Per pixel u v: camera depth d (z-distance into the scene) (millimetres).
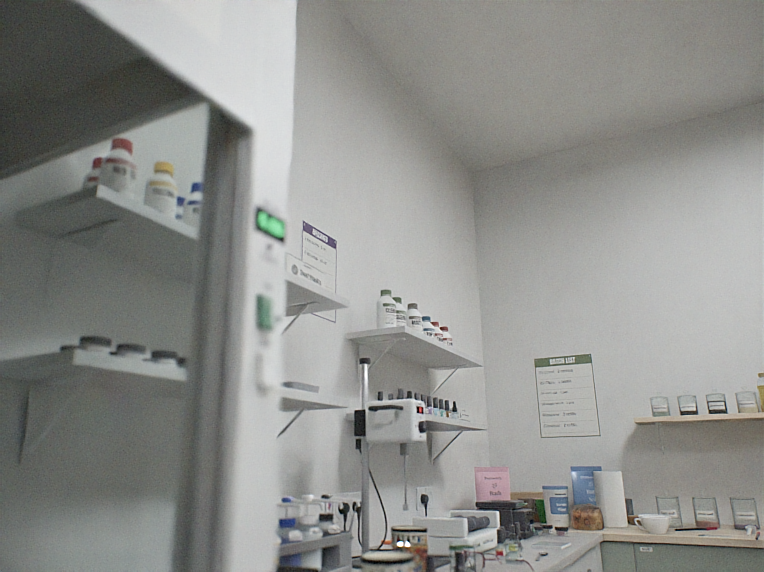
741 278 2845
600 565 2232
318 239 1972
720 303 2860
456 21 2445
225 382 567
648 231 3103
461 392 2968
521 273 3376
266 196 647
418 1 2339
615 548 2286
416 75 2779
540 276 3318
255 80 661
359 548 1924
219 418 559
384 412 1658
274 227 648
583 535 2242
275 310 632
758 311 2777
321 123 2111
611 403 2978
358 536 1881
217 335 598
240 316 589
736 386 2743
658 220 3094
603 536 2306
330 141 2150
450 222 3200
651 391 2906
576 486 2802
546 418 3106
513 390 3228
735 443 2689
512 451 3149
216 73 602
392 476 2195
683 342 2893
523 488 3075
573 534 2278
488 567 1539
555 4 2358
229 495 540
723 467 2687
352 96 2364
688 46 2600
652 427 2864
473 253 3485
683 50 2624
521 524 2102
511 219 3489
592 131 3254
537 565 1565
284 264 658
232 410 564
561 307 3219
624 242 3147
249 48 659
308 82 2072
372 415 1674
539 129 3231
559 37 2540
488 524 1951
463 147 3407
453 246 3185
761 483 2606
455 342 2996
